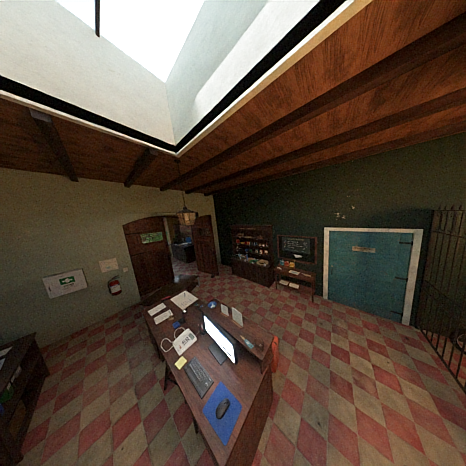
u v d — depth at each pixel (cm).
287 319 217.9
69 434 110.5
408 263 181.6
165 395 131.8
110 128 108.4
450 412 111.2
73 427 114.3
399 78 78.7
